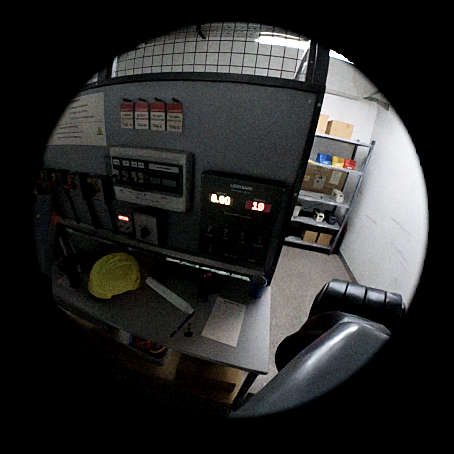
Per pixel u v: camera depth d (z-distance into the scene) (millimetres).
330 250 2765
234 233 769
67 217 1108
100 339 1104
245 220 730
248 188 669
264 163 703
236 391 968
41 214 347
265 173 719
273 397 64
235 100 625
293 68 2224
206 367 933
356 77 2058
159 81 641
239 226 748
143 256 1050
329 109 2359
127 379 1041
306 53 881
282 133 642
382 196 1983
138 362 1039
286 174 703
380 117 2112
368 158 2089
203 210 751
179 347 619
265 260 797
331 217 2602
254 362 600
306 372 74
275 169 704
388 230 1783
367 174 2388
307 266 2505
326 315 167
